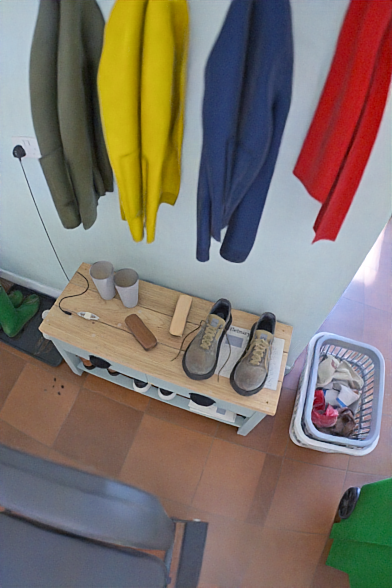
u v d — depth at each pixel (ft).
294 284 3.458
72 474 1.137
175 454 4.334
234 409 3.659
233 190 2.244
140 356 3.632
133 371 3.785
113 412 4.663
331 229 2.466
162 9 1.436
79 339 3.722
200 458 4.310
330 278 3.194
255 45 1.485
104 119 2.033
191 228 3.348
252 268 3.498
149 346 3.555
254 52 1.521
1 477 1.040
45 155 2.440
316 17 1.370
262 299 3.851
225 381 3.489
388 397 4.833
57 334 3.745
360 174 2.017
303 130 2.142
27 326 5.446
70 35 1.640
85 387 4.872
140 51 1.739
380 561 2.244
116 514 1.089
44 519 1.005
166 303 4.069
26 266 5.352
